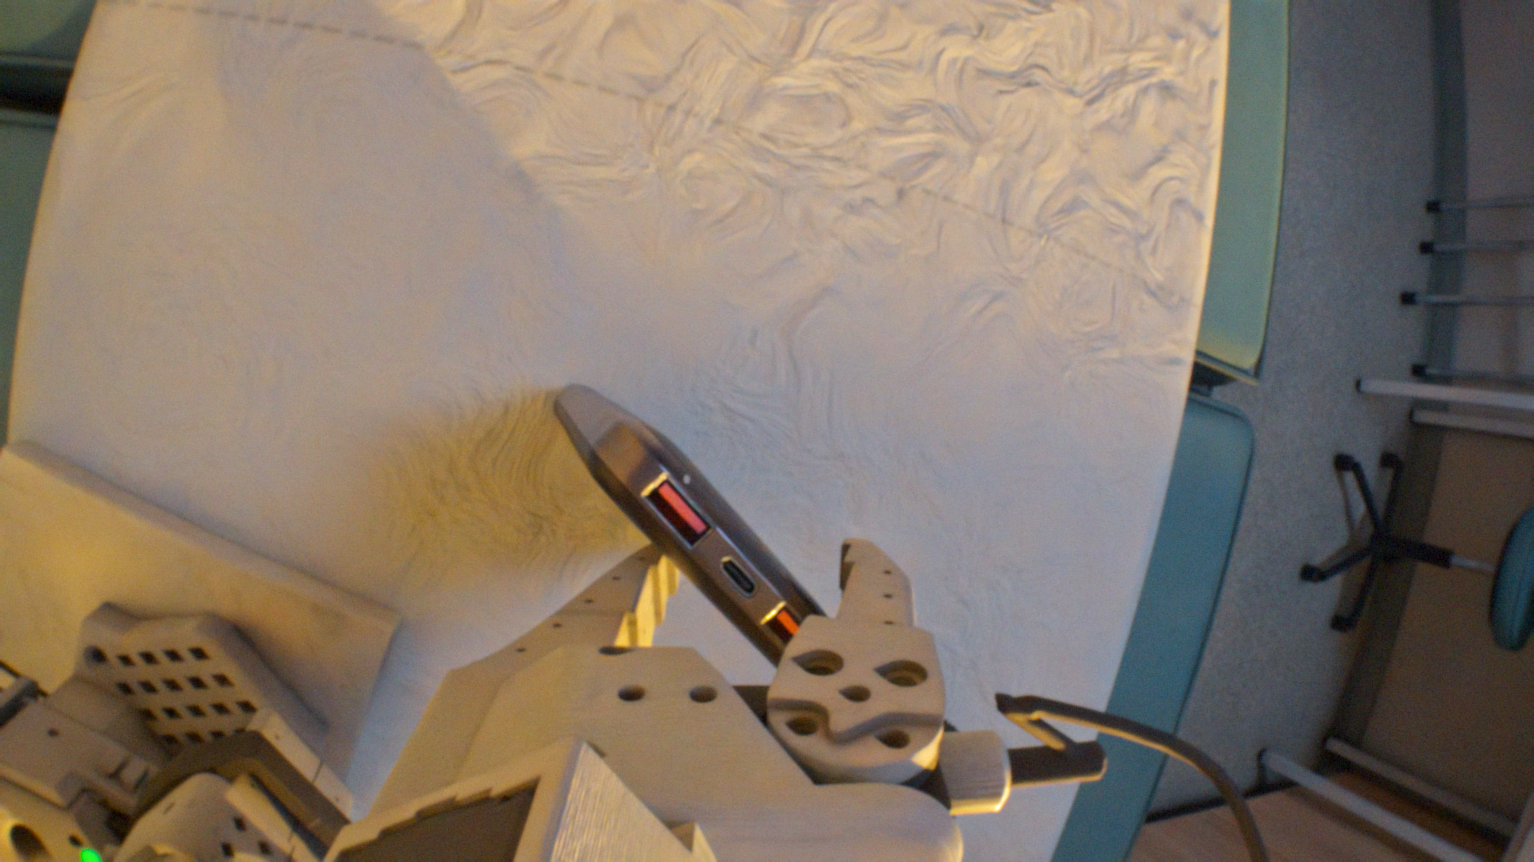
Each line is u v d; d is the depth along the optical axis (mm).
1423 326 1633
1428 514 1585
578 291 238
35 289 175
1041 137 289
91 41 168
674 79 238
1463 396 1231
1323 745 1709
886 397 280
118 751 149
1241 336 350
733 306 256
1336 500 1536
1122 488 328
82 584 179
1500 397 1143
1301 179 1352
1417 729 1478
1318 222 1388
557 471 244
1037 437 307
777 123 252
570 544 248
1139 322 319
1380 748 1568
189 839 113
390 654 232
